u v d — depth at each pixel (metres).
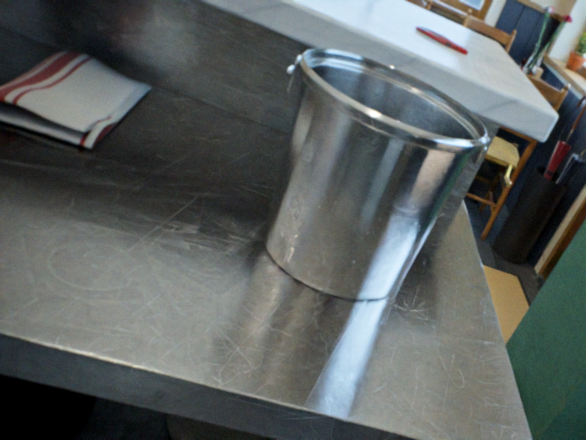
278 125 0.867
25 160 0.562
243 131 0.817
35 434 0.755
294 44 0.805
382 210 0.527
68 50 0.797
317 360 0.497
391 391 0.503
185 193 0.628
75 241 0.497
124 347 0.426
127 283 0.481
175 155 0.686
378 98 0.637
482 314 0.670
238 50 0.806
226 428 0.862
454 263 0.747
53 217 0.511
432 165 0.511
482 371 0.580
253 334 0.492
